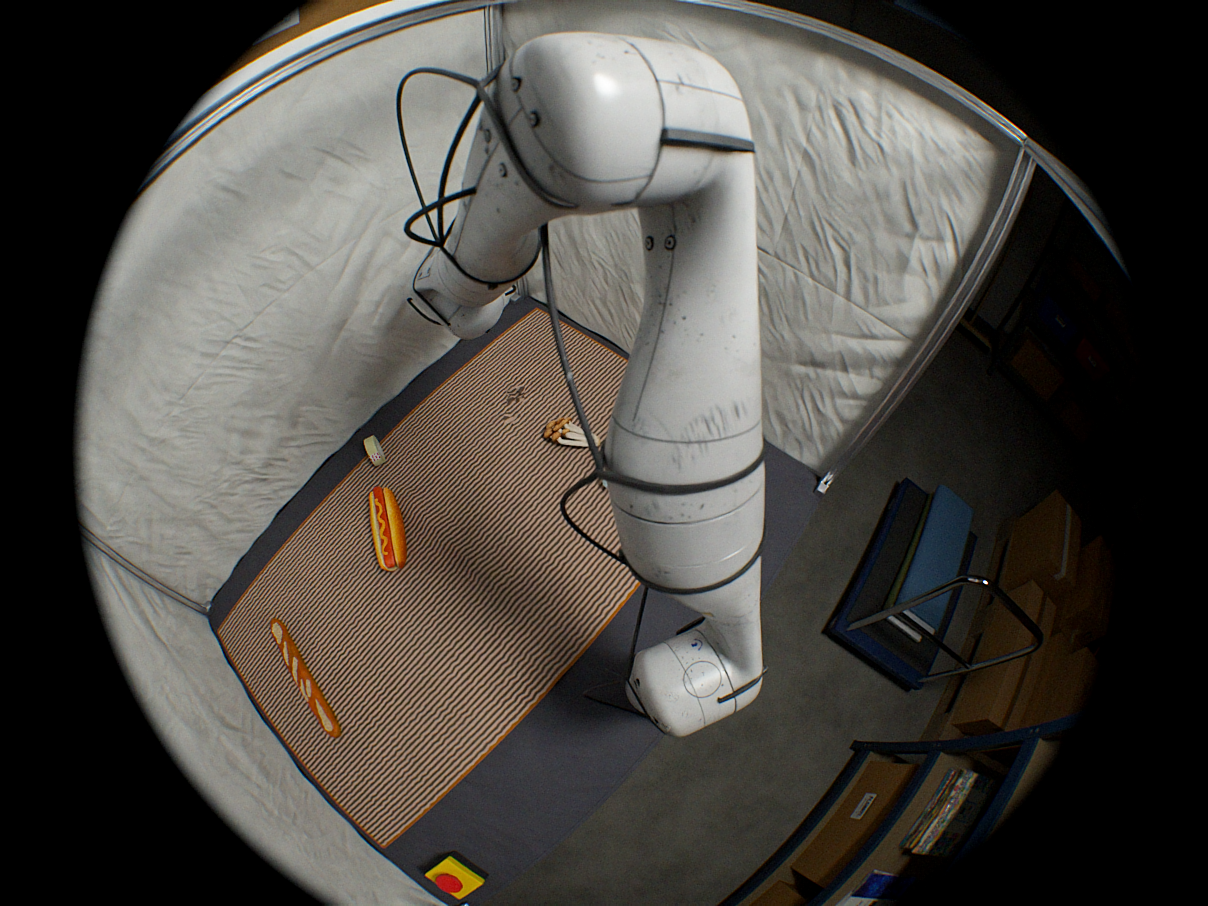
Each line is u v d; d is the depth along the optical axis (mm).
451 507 759
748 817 1129
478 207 207
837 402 666
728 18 319
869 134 344
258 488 660
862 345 562
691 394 215
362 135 465
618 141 134
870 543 1663
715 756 1264
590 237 764
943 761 734
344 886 248
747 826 1108
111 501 310
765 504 780
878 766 1021
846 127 358
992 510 1734
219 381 488
